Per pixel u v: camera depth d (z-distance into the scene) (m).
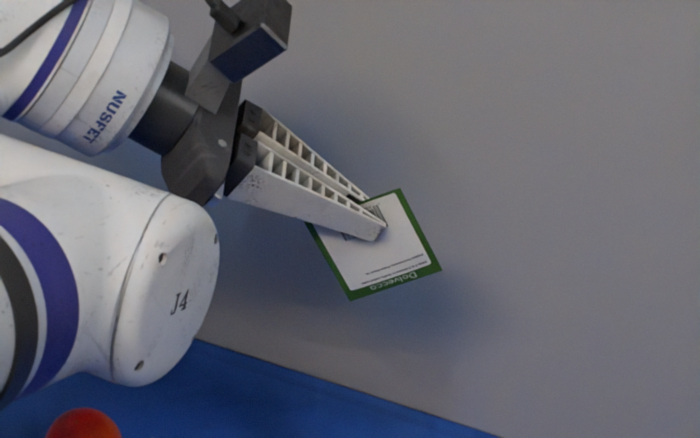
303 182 0.948
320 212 0.951
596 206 0.998
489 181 1.020
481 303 1.097
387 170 1.050
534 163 0.995
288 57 1.019
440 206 1.052
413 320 1.136
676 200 0.970
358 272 1.001
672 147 0.945
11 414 1.190
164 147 0.908
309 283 1.154
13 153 0.788
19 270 0.666
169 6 1.032
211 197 0.892
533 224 1.029
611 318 1.056
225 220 1.146
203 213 0.782
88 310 0.713
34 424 1.183
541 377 1.121
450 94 0.986
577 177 0.989
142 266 0.739
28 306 0.665
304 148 0.961
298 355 1.214
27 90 0.852
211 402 1.202
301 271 1.149
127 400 1.202
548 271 1.051
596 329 1.069
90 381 1.216
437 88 0.987
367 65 0.997
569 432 1.148
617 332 1.063
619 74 0.926
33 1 0.838
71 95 0.857
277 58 1.024
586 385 1.108
